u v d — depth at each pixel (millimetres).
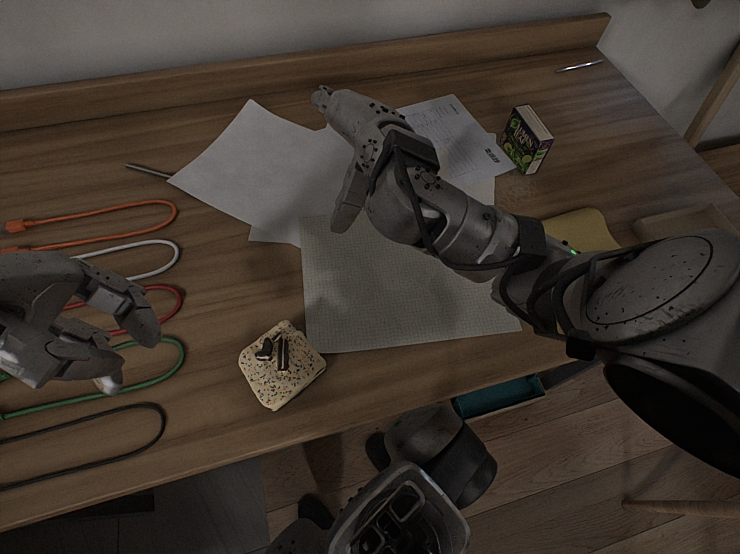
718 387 122
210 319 508
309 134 680
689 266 149
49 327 333
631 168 671
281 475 1092
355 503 419
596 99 760
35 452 425
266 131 681
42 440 431
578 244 571
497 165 659
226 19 644
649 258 174
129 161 636
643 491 1106
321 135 679
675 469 1138
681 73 1062
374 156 324
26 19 571
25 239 556
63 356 280
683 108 1198
